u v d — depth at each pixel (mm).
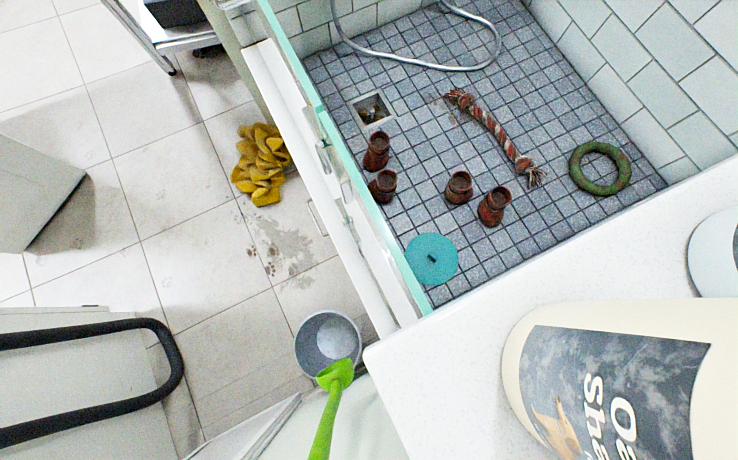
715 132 674
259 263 1183
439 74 887
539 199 794
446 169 820
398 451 348
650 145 797
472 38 915
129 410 844
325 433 339
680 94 697
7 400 695
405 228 777
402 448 350
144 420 975
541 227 776
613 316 113
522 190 801
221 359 1100
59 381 802
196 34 1259
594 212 785
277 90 760
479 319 180
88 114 1341
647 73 734
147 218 1228
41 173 1106
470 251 763
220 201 1244
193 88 1371
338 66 895
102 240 1207
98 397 874
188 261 1186
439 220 782
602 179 812
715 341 76
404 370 173
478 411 168
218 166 1280
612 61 789
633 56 744
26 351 767
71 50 1420
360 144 834
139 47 1424
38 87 1372
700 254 178
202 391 1076
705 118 678
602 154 823
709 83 649
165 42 1261
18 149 1025
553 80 879
